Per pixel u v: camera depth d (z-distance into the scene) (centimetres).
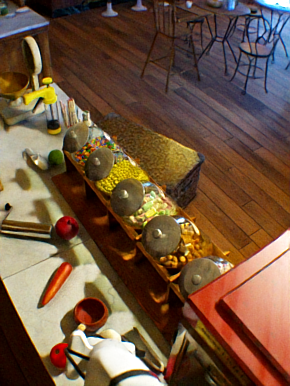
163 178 225.3
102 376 42.2
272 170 283.8
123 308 106.4
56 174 146.8
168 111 339.6
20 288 110.3
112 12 535.1
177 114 336.3
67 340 98.7
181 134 314.7
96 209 132.3
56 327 101.4
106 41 457.7
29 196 138.2
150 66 405.2
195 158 238.7
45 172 147.7
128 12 545.9
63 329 101.1
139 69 399.5
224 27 508.4
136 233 113.8
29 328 100.8
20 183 143.2
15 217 130.8
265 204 258.0
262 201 260.1
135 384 38.0
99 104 347.6
